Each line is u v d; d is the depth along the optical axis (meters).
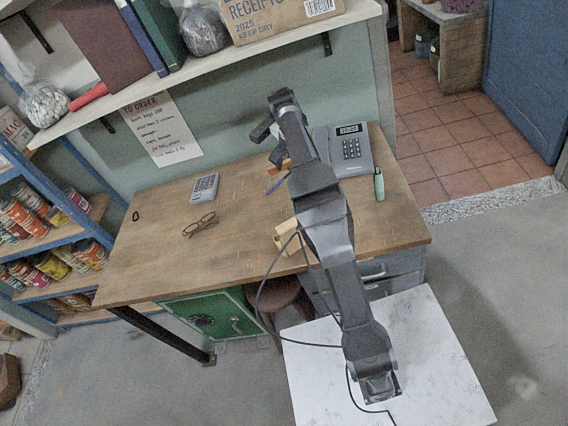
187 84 0.976
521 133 1.806
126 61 0.779
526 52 1.533
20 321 1.688
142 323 1.107
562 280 1.188
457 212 1.600
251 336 1.499
